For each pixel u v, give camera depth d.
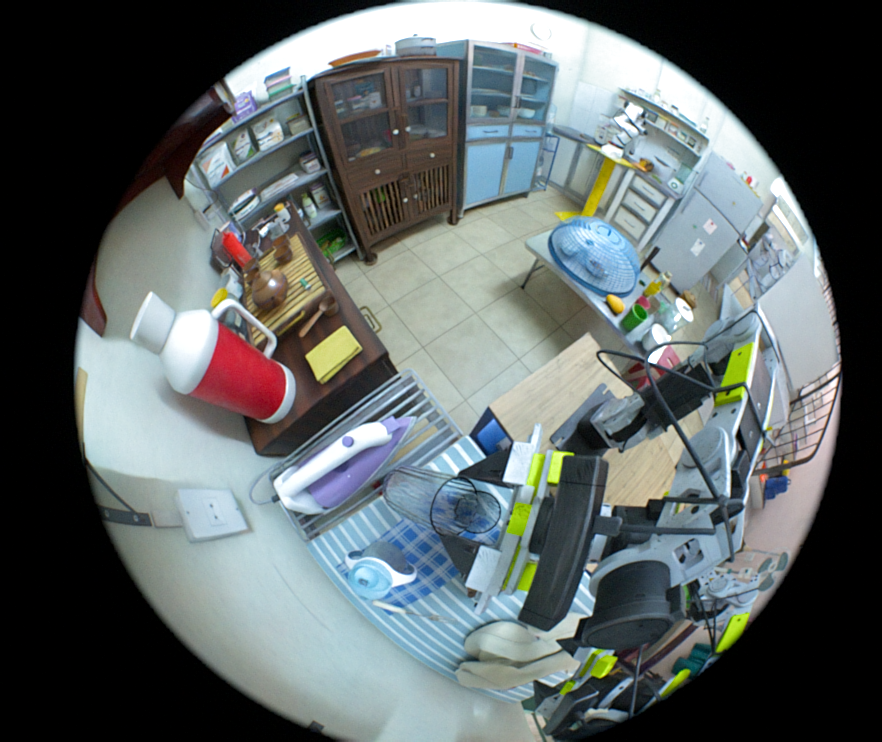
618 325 0.951
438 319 1.465
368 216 1.267
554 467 0.195
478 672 0.193
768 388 0.089
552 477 0.190
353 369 0.478
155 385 0.175
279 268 0.535
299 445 0.551
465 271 1.601
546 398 0.530
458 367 1.363
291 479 0.293
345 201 1.160
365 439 0.332
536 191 2.086
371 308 1.491
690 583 0.170
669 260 1.482
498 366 1.369
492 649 0.226
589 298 0.995
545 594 0.099
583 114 1.244
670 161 0.961
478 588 0.151
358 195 1.081
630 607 0.061
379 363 0.526
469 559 0.175
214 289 0.514
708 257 1.070
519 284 1.573
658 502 0.131
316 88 0.307
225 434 0.349
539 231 1.800
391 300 1.512
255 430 0.425
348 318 0.519
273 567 0.241
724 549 0.056
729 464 0.074
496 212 1.877
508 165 1.468
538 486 0.201
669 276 0.870
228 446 0.339
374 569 0.263
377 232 1.428
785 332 0.466
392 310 1.485
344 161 0.824
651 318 0.980
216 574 0.120
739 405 0.095
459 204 1.689
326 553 0.350
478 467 0.244
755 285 0.768
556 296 1.551
